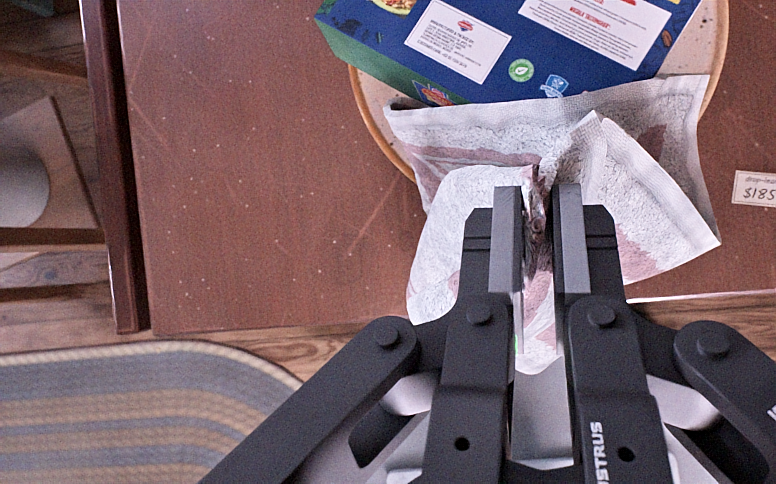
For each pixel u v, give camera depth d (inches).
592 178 6.62
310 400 4.69
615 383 4.35
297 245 15.02
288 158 15.01
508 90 9.49
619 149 6.95
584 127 6.27
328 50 14.73
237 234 15.33
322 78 14.78
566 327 4.99
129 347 48.30
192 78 15.46
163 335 15.85
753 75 12.91
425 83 10.00
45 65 37.80
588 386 4.37
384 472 32.44
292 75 14.93
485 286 5.44
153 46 15.65
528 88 9.44
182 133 15.55
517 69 9.52
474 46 9.71
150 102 15.71
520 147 9.46
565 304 5.14
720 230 13.12
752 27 12.89
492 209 6.13
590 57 9.35
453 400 4.26
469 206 7.81
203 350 47.04
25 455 50.46
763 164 12.92
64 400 49.59
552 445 30.67
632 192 7.43
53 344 49.88
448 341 4.85
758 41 12.88
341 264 14.81
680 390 4.51
